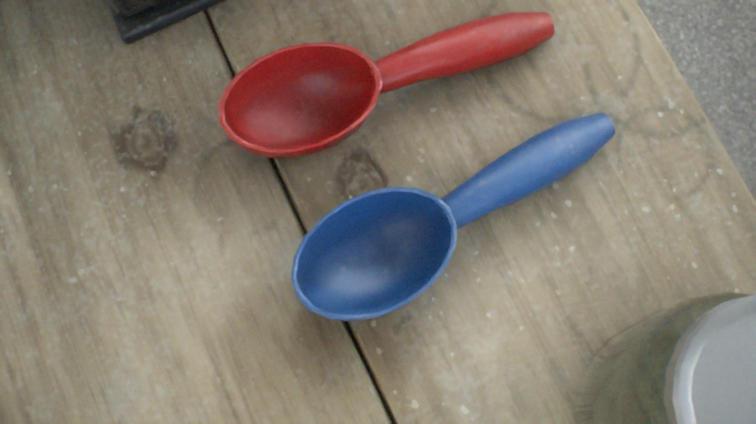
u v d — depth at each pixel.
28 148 0.491
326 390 0.447
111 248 0.473
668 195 0.464
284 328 0.457
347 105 0.478
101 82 0.499
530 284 0.456
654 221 0.461
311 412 0.445
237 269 0.466
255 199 0.476
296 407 0.446
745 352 0.294
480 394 0.442
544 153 0.441
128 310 0.463
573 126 0.450
